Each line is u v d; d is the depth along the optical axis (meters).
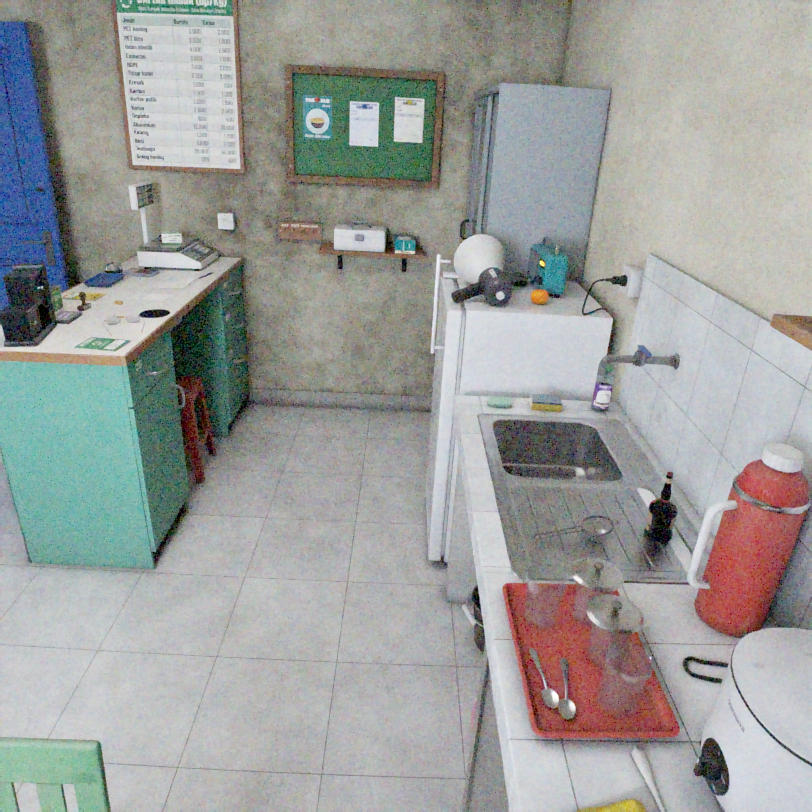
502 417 1.930
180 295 2.713
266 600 2.304
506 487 1.559
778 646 0.832
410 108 3.149
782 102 1.225
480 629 2.086
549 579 1.250
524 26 3.004
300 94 3.120
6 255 3.198
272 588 2.364
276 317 3.626
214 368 3.277
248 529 2.691
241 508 2.830
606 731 0.932
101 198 3.340
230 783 1.655
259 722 1.833
